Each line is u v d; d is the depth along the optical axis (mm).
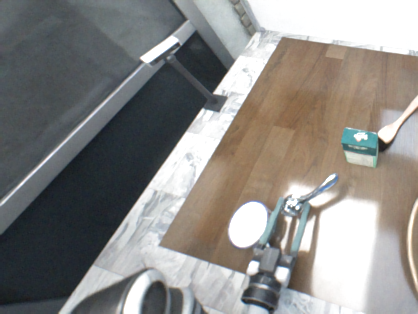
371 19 930
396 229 620
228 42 1237
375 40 1016
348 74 942
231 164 738
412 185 684
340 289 552
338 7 920
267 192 685
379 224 628
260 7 1016
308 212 590
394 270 569
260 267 465
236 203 670
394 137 775
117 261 599
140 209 670
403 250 593
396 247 597
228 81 942
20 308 605
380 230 620
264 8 1015
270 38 1089
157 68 855
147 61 618
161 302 263
